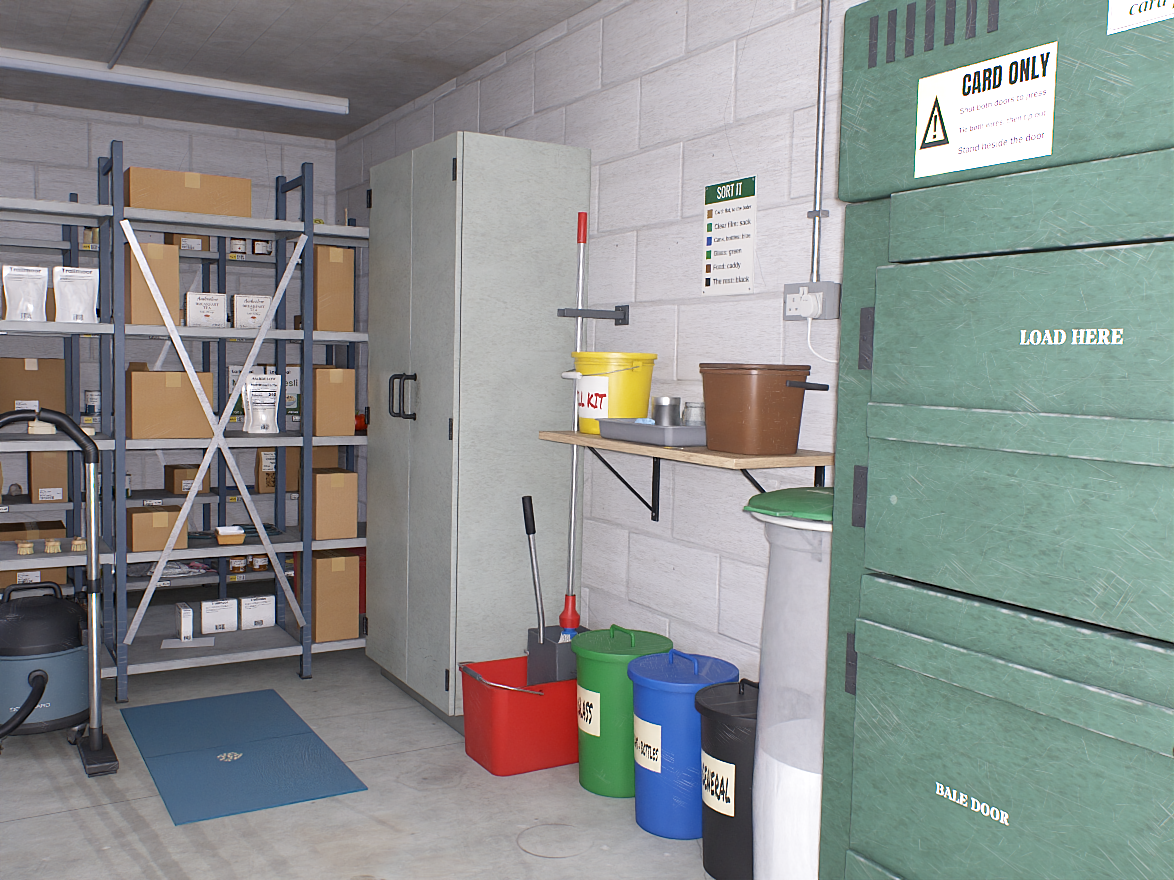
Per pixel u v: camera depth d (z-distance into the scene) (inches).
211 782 116.35
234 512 217.53
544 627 126.55
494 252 129.11
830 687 64.80
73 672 125.08
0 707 121.49
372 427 152.52
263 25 145.74
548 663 125.68
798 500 80.27
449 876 96.98
